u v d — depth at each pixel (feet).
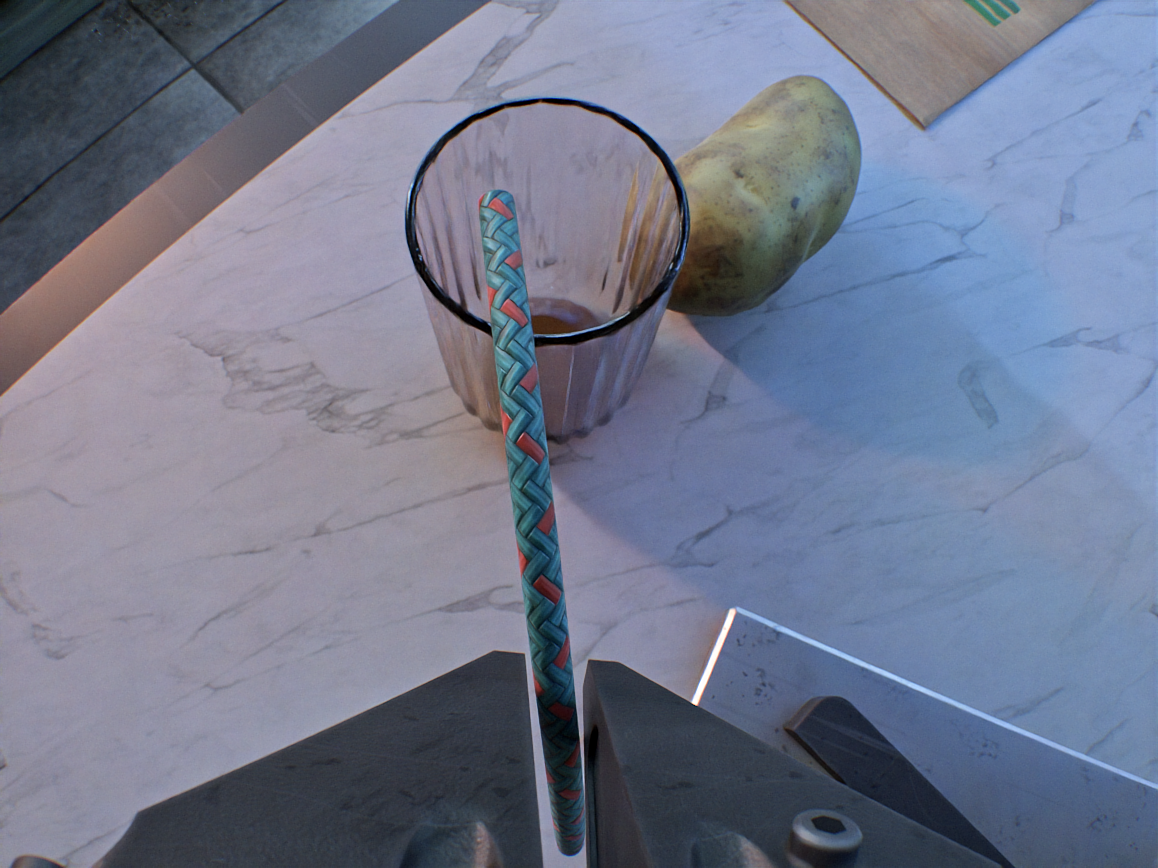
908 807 0.760
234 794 0.212
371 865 0.191
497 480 0.912
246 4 4.630
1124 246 1.021
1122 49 1.125
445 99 1.050
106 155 4.319
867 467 0.926
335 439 0.920
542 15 1.094
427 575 0.881
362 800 0.221
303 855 0.191
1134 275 1.009
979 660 0.867
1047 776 0.798
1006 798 0.792
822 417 0.941
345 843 0.199
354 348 0.951
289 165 1.018
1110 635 0.876
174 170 1.025
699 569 0.890
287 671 0.849
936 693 0.827
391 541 0.890
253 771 0.226
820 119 0.882
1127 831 0.780
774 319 0.974
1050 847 0.777
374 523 0.895
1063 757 0.804
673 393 0.945
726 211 0.832
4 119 4.390
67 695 0.832
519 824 0.220
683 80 1.068
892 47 1.094
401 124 1.038
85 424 0.917
